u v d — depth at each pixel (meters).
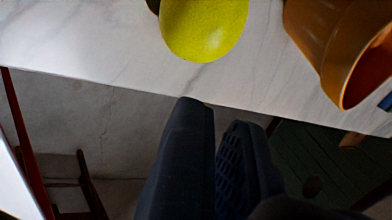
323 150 1.825
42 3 0.254
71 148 1.738
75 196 2.016
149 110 1.747
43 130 1.602
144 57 0.316
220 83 0.376
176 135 0.072
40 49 0.278
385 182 1.436
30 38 0.269
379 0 0.218
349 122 0.694
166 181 0.058
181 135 0.072
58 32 0.273
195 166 0.063
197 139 0.072
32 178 0.725
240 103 0.415
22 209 0.403
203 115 0.083
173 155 0.065
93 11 0.271
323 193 1.753
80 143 1.735
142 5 0.281
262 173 0.065
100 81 0.318
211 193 0.058
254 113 2.135
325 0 0.268
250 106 0.429
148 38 0.304
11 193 0.378
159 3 0.285
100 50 0.296
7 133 1.546
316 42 0.282
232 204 0.065
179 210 0.052
